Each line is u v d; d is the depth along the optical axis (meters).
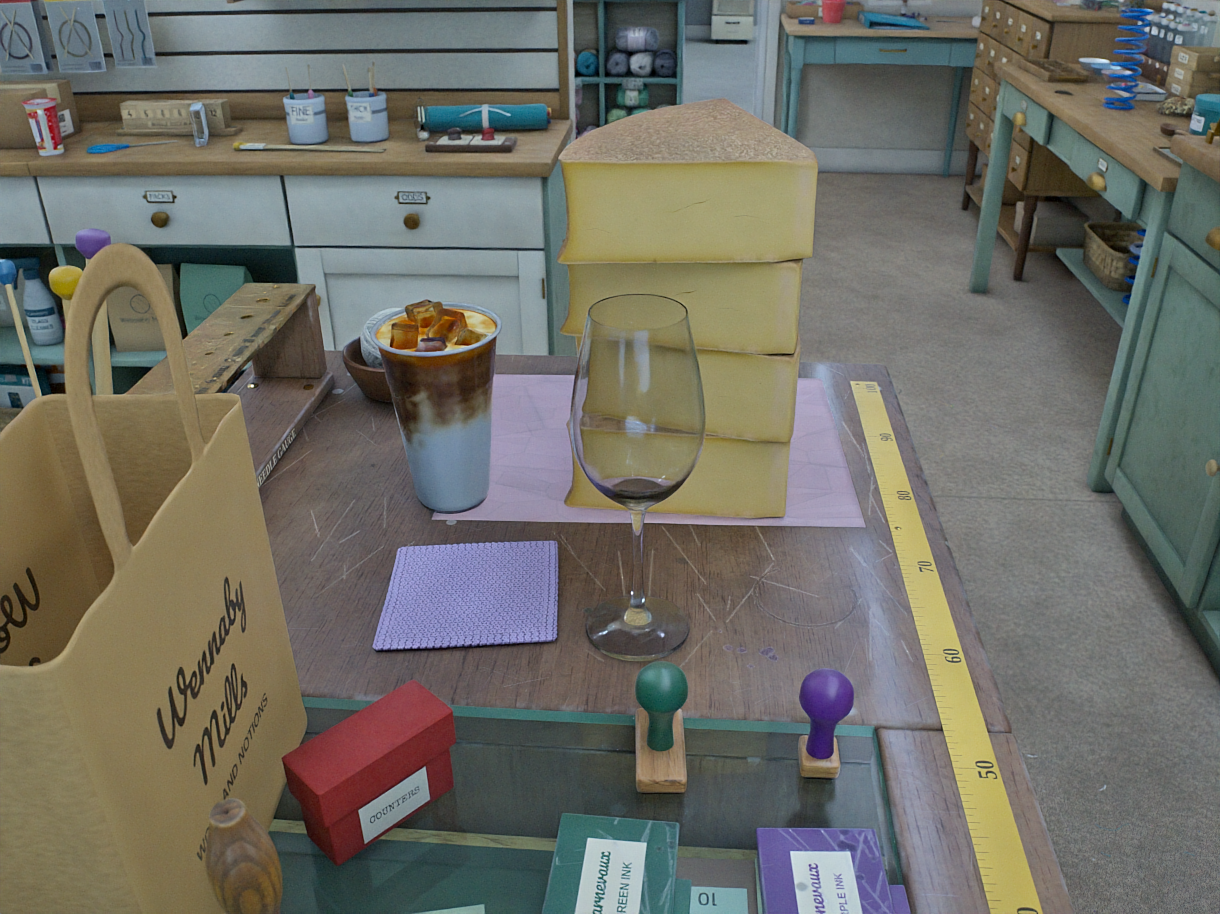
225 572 0.503
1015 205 4.388
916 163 5.270
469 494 0.828
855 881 0.507
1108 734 1.875
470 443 0.802
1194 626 2.112
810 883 0.506
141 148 2.233
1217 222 1.949
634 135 0.744
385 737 0.539
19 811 0.382
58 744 0.363
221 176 2.145
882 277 3.964
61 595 0.547
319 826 0.533
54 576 0.540
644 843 0.529
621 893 0.503
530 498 0.855
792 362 0.752
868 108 5.166
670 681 0.564
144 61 2.335
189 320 2.428
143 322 2.421
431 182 2.117
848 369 1.067
